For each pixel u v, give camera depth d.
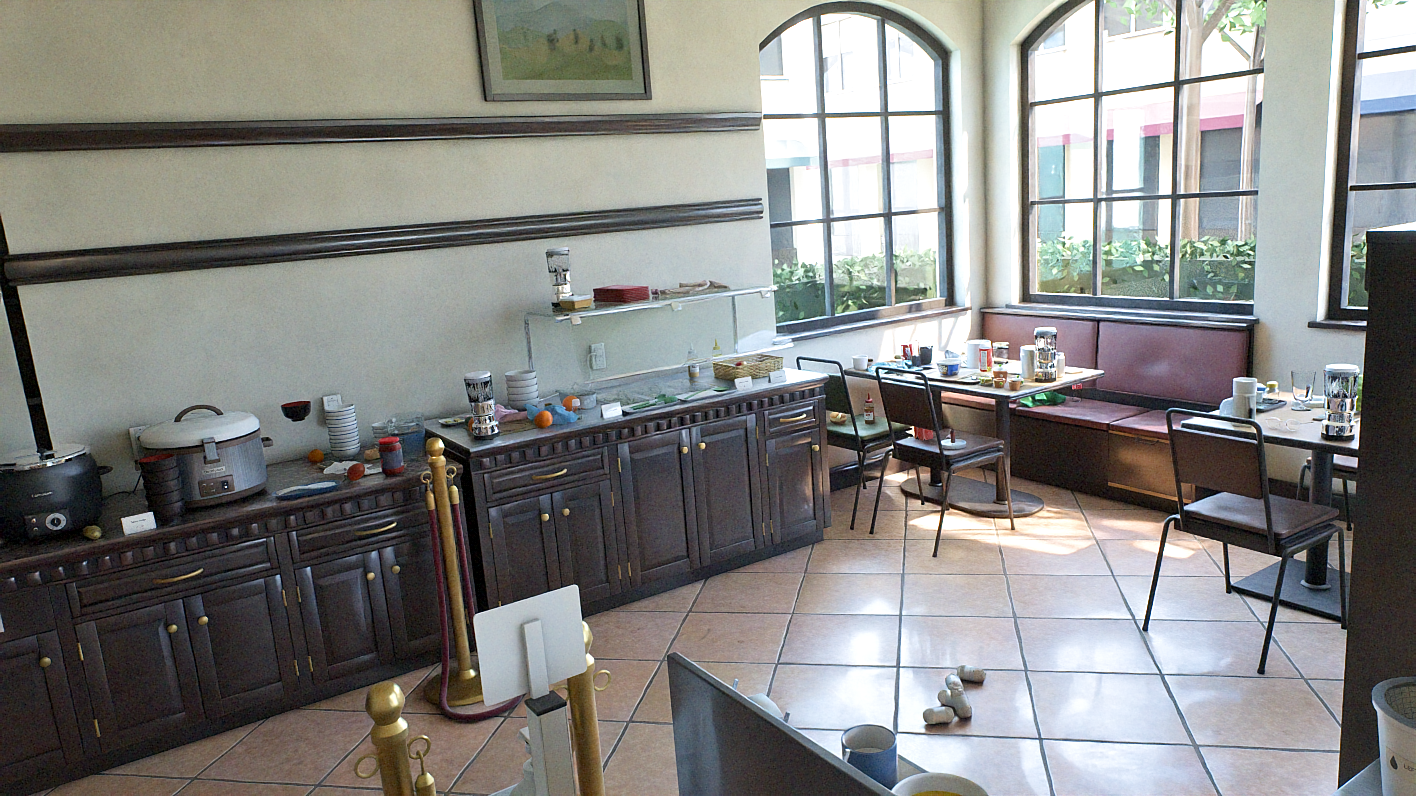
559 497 4.051
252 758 3.324
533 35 4.402
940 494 5.490
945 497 4.628
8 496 3.139
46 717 3.162
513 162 4.441
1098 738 3.073
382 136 4.079
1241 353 4.932
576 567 4.144
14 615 3.075
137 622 3.266
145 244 3.680
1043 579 4.301
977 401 5.875
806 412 4.732
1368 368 2.321
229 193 3.823
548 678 1.345
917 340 5.544
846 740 1.467
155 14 3.614
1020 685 3.424
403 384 4.297
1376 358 2.303
